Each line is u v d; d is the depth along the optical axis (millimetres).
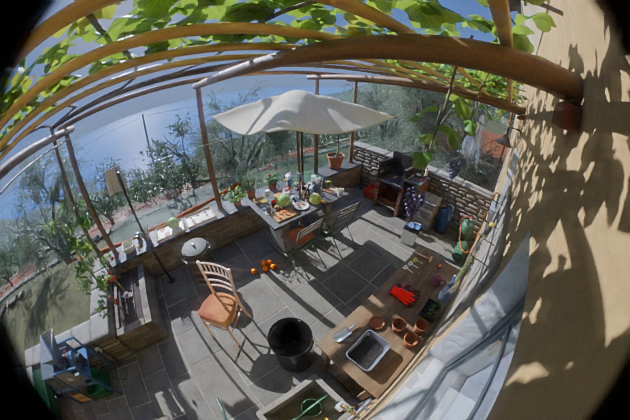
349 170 4749
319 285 2716
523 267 451
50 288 1103
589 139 131
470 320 658
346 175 4757
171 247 2582
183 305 2230
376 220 3976
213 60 865
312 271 2919
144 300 1777
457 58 340
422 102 5887
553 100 369
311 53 644
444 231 3568
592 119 113
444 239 3494
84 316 1160
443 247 3317
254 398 1423
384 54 474
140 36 259
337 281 2778
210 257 2564
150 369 1363
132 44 257
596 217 98
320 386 1324
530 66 214
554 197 279
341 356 1210
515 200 806
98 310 1125
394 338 1308
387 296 1636
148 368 1363
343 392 1541
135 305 1719
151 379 1263
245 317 2234
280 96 2283
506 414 79
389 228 3774
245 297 2480
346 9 313
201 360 1670
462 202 3422
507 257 521
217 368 1632
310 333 1672
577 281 104
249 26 442
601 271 63
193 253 2324
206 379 1493
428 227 3669
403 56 442
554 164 322
